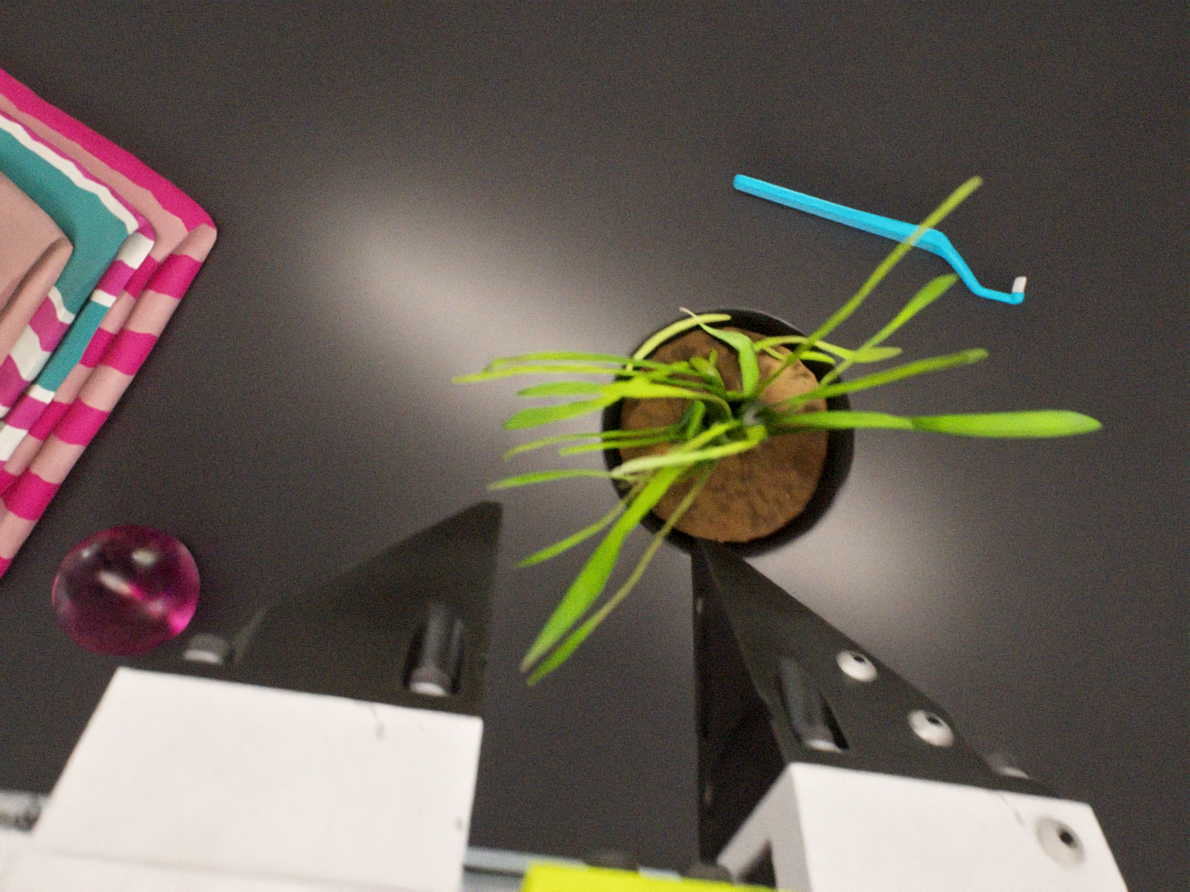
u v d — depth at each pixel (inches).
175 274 19.02
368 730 3.84
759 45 18.79
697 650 6.11
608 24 19.09
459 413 18.78
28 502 18.72
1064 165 18.09
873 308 18.21
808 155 18.54
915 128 18.39
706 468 6.61
